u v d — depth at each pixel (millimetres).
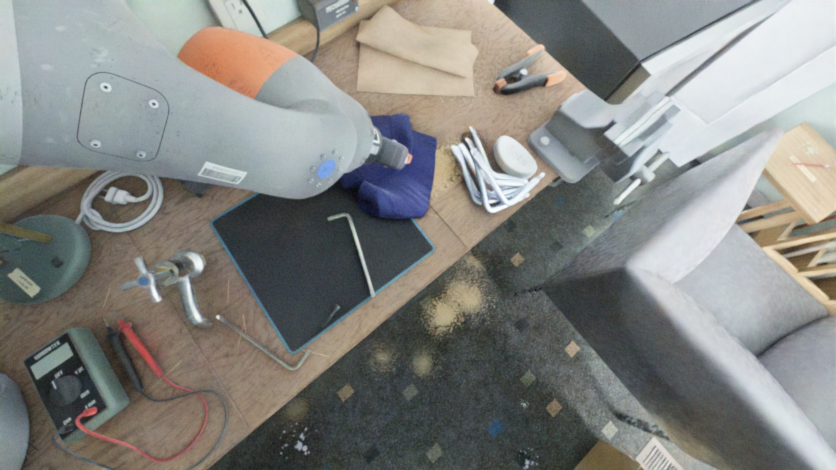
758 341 954
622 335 895
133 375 468
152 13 453
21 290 481
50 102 164
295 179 279
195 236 541
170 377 478
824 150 1219
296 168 269
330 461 1224
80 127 179
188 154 216
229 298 514
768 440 694
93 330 491
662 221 823
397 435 1260
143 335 492
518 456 1260
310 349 499
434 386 1317
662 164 1679
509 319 1410
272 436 1238
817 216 1136
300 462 1218
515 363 1359
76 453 445
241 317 507
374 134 434
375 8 686
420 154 598
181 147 210
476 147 586
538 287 1212
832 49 1051
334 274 530
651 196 1159
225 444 457
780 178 1173
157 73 187
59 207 543
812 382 792
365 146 390
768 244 1427
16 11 146
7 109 155
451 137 621
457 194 587
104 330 492
